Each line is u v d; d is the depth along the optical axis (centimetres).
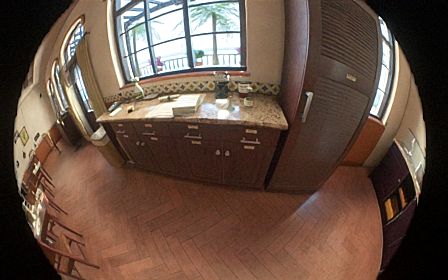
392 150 58.7
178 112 86.0
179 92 122.4
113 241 85.2
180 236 102.7
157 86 122.7
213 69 113.2
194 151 107.5
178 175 142.3
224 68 110.8
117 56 103.8
